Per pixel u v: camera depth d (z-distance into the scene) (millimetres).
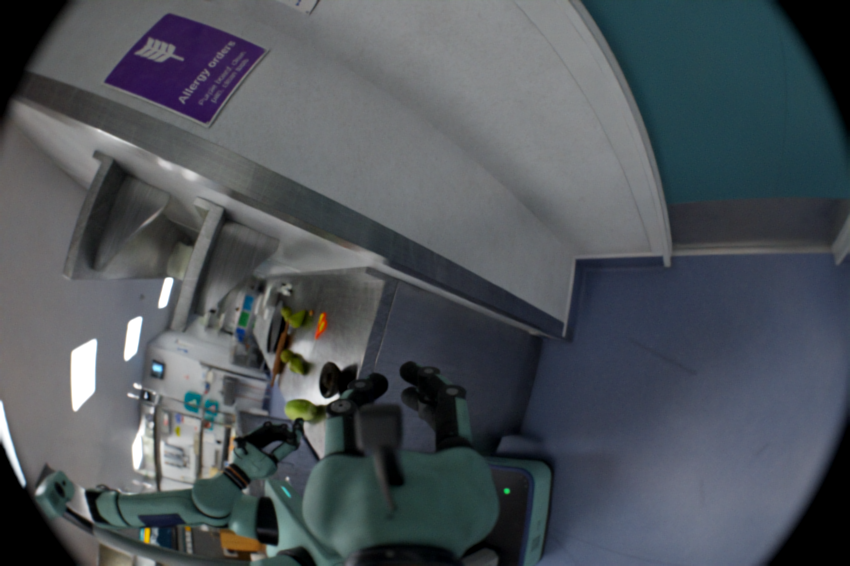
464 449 142
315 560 328
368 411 102
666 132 432
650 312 888
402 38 393
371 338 696
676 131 411
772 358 386
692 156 442
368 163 526
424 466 128
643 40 266
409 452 139
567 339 1082
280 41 386
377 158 538
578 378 1045
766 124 196
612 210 713
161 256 940
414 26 362
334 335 855
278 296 1836
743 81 173
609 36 300
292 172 434
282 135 417
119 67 176
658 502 540
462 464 132
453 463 133
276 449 468
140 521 173
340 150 488
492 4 286
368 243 524
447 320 856
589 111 431
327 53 446
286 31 383
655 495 567
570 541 707
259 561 274
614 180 590
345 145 494
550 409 1086
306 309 1181
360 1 317
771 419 300
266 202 406
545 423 1075
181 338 4499
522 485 801
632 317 946
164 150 285
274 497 560
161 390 3279
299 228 512
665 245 747
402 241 572
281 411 3846
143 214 436
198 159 327
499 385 1029
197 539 779
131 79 206
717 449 457
